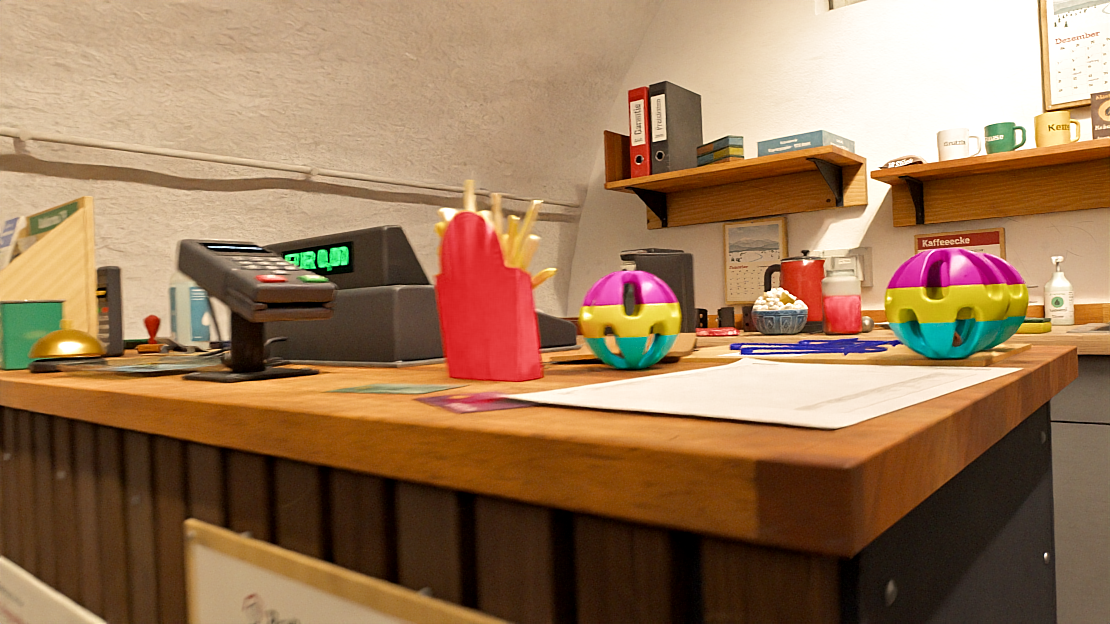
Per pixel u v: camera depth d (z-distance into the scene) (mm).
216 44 1880
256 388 585
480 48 2460
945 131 2119
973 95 2222
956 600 415
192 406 524
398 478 420
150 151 1799
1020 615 560
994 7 2180
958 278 529
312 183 2196
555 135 2896
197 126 1919
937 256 555
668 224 2868
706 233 2800
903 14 2341
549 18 2591
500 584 352
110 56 1725
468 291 582
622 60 2945
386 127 2337
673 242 2891
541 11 2550
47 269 1368
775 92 2615
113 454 647
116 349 1301
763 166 2388
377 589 402
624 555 306
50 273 1371
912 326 600
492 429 337
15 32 1576
